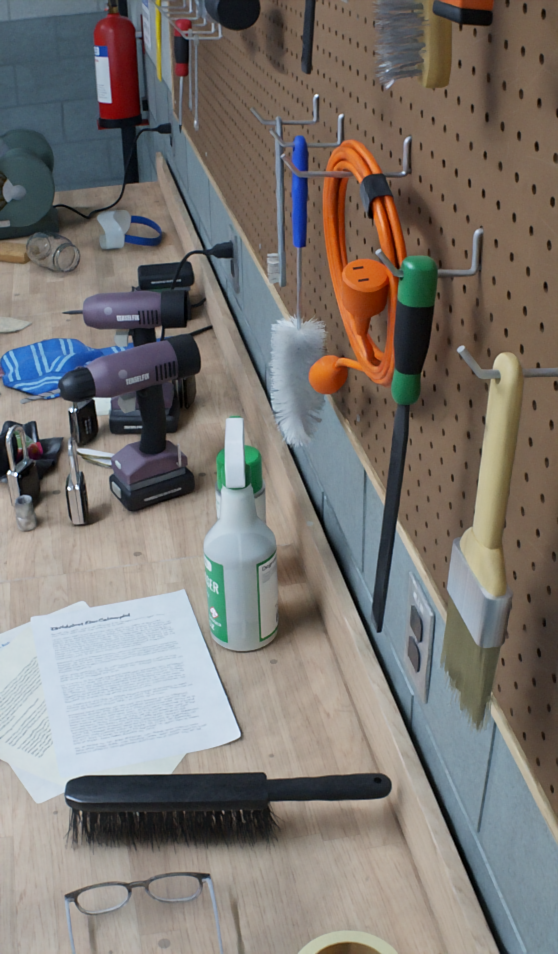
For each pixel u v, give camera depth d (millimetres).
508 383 550
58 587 1455
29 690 1278
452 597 657
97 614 1402
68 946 966
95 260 2554
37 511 1617
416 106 766
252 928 985
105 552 1523
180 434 1808
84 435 1773
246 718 1235
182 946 967
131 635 1365
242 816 1108
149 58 3313
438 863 953
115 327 1719
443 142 722
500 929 884
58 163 4866
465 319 734
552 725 663
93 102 4746
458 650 662
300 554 1487
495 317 678
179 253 2573
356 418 1087
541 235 589
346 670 1271
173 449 1626
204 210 2329
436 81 609
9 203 2588
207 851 1068
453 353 769
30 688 1281
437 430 830
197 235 2523
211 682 1282
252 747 1195
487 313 691
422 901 1006
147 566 1493
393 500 767
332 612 1313
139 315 1698
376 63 846
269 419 1656
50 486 1678
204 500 1633
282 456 1560
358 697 1221
